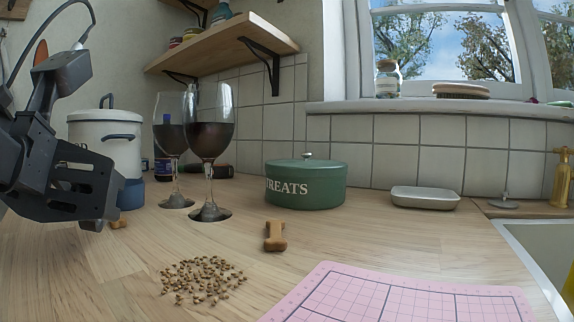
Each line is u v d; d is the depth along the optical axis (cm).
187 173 63.2
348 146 50.0
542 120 26.0
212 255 18.4
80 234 16.6
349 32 67.0
